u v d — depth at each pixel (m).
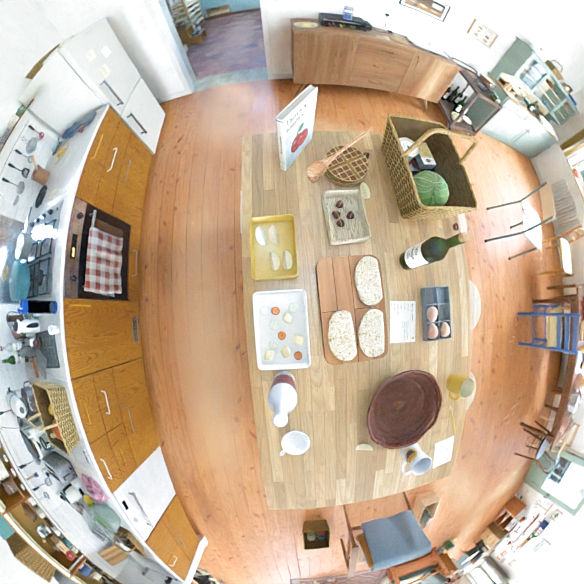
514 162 1.708
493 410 1.599
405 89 1.439
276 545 1.540
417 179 0.645
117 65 0.665
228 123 1.695
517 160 1.711
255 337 0.686
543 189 0.897
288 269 0.736
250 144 0.757
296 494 0.708
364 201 0.749
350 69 1.302
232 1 1.356
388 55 1.057
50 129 0.657
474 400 1.605
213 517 1.555
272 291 0.691
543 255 1.662
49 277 0.765
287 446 0.685
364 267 0.706
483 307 1.637
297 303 0.732
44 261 0.768
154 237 1.653
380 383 0.726
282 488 0.709
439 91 1.331
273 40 1.190
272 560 1.524
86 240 0.970
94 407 0.913
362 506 1.566
